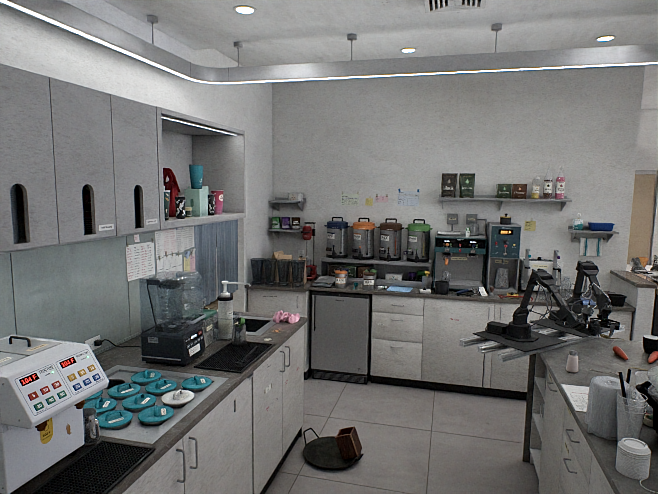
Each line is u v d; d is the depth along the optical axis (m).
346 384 4.528
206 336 2.786
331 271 4.913
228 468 2.319
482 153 4.613
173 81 3.282
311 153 5.037
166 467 1.790
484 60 2.932
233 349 2.753
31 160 1.693
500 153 4.573
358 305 4.424
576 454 2.056
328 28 3.021
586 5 2.598
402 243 4.910
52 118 1.774
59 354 1.533
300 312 4.483
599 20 2.826
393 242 4.699
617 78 4.256
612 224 4.255
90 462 1.616
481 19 2.830
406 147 4.785
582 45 3.621
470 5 2.489
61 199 1.831
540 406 3.163
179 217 2.780
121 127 2.145
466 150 4.647
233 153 3.437
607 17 2.775
